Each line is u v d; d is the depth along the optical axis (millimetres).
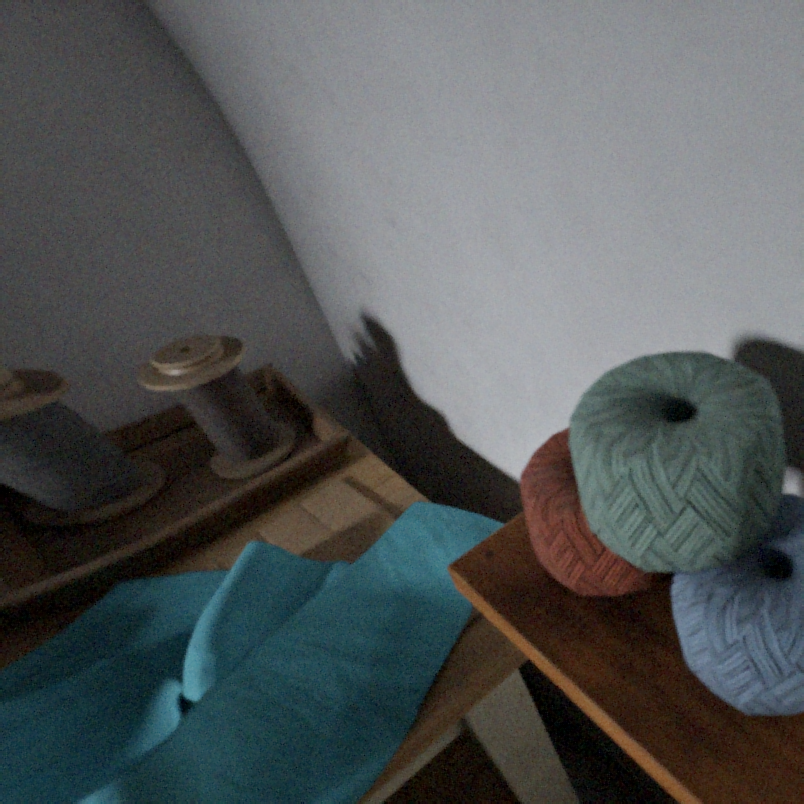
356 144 456
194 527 517
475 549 334
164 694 418
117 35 572
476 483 729
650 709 263
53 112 566
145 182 604
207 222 645
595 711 268
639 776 943
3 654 466
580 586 295
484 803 880
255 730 362
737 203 251
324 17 389
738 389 233
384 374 739
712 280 283
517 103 308
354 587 470
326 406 836
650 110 255
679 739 253
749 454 210
